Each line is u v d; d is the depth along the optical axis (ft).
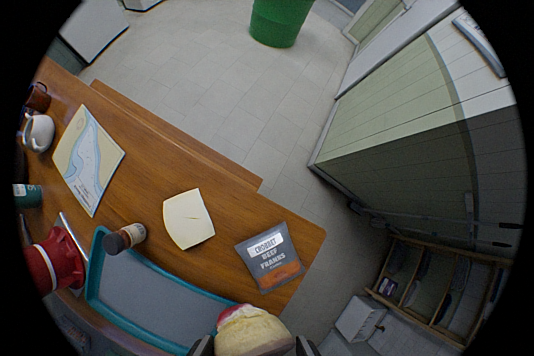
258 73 3.734
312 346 0.243
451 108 0.743
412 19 1.413
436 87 0.944
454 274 1.832
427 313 2.154
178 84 3.111
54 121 0.516
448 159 1.038
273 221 1.101
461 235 1.816
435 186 1.527
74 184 0.625
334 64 4.639
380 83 2.231
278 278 0.937
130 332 0.577
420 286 2.832
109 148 0.762
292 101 3.948
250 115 3.594
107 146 0.755
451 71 0.718
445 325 1.388
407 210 2.768
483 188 0.784
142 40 2.719
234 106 3.496
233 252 1.006
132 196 0.826
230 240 1.008
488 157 0.558
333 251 4.008
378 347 2.656
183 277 0.884
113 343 1.326
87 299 0.487
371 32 4.158
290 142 3.834
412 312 2.580
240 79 3.580
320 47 4.554
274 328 0.290
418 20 1.218
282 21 2.905
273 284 0.926
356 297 4.055
